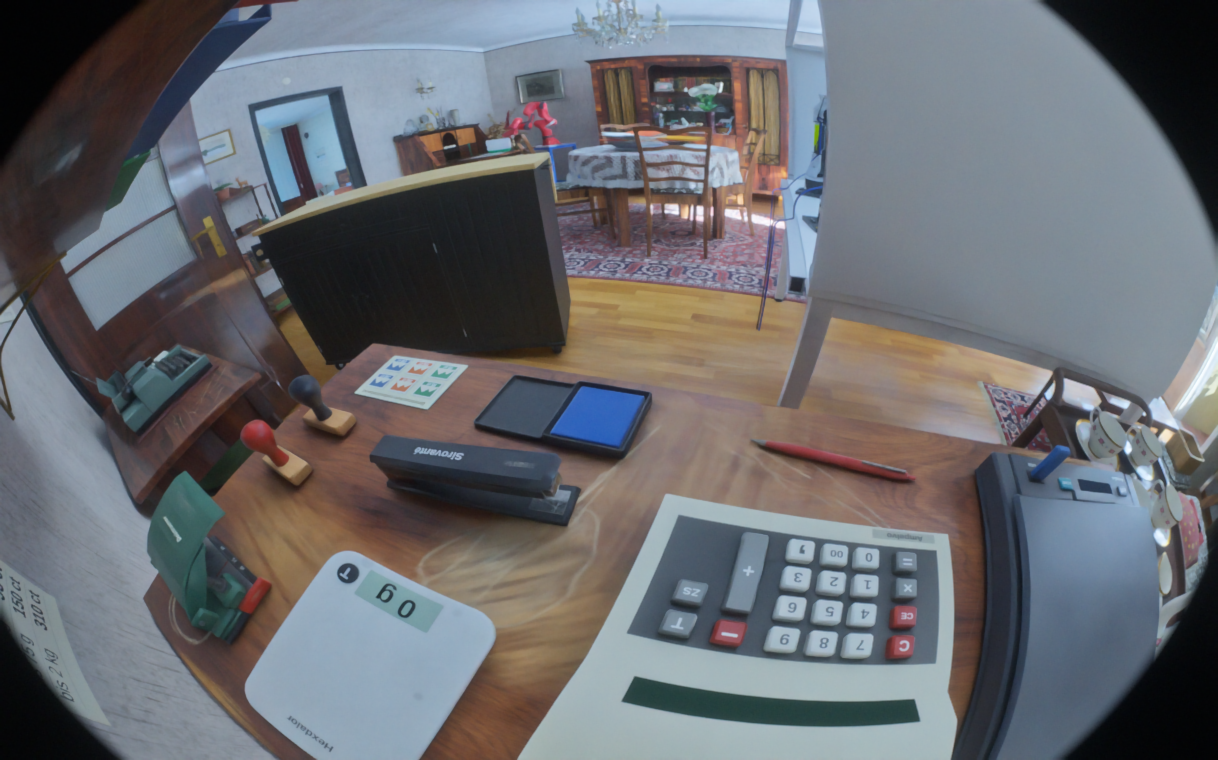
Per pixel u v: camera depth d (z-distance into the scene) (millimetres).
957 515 218
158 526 177
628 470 299
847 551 191
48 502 129
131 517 364
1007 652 97
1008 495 185
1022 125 206
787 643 147
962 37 145
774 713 112
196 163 782
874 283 541
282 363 1528
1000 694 74
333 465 320
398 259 1385
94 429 529
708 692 133
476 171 1115
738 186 2556
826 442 298
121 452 508
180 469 537
